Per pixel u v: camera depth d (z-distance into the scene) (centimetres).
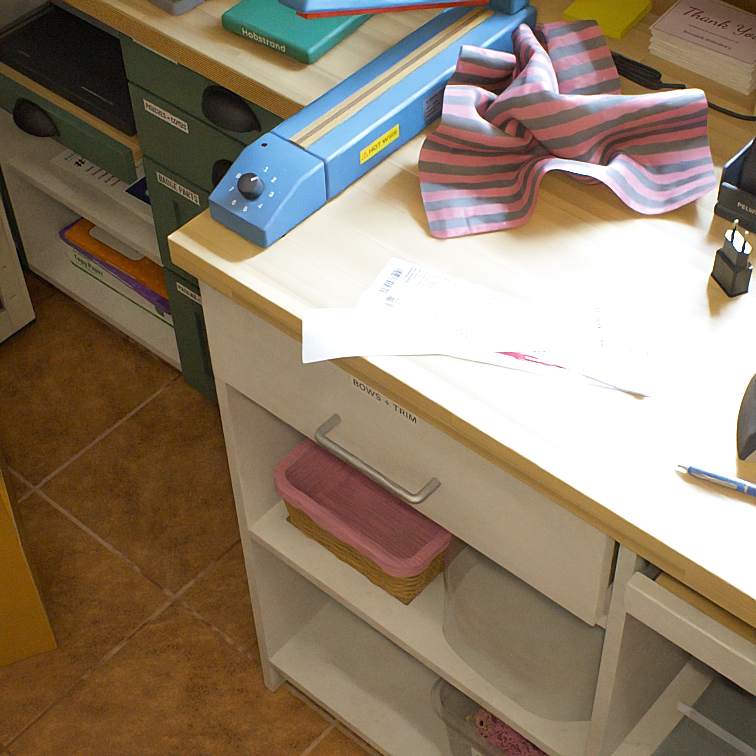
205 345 226.8
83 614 219.6
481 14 156.9
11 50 220.6
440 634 168.9
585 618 133.5
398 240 141.3
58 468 239.4
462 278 137.4
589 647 167.2
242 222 140.0
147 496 234.8
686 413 125.2
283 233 141.0
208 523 230.7
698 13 159.9
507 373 128.9
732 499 118.7
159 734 205.4
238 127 178.4
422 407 128.7
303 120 145.3
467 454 130.6
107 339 259.4
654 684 155.4
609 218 142.8
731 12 159.9
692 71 159.0
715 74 157.0
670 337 131.4
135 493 235.3
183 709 208.0
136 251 247.1
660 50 160.2
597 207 143.9
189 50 173.8
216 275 140.3
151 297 241.3
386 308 134.7
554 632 168.7
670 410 125.4
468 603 171.7
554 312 133.8
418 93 148.1
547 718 161.1
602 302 134.7
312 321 133.9
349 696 198.6
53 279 254.9
